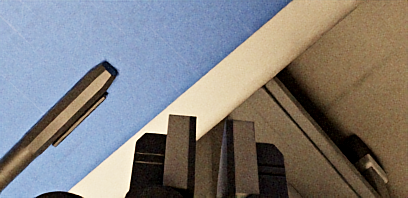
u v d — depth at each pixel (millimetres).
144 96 495
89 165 508
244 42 487
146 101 496
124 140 503
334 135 1464
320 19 483
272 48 488
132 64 489
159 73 490
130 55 487
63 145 504
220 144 846
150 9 479
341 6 481
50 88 493
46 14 479
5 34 483
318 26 484
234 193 218
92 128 501
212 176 773
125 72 490
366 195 1271
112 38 484
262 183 231
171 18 480
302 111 1233
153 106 497
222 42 485
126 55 487
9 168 496
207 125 504
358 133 1463
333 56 1420
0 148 505
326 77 1431
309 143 1226
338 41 1412
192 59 488
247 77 494
